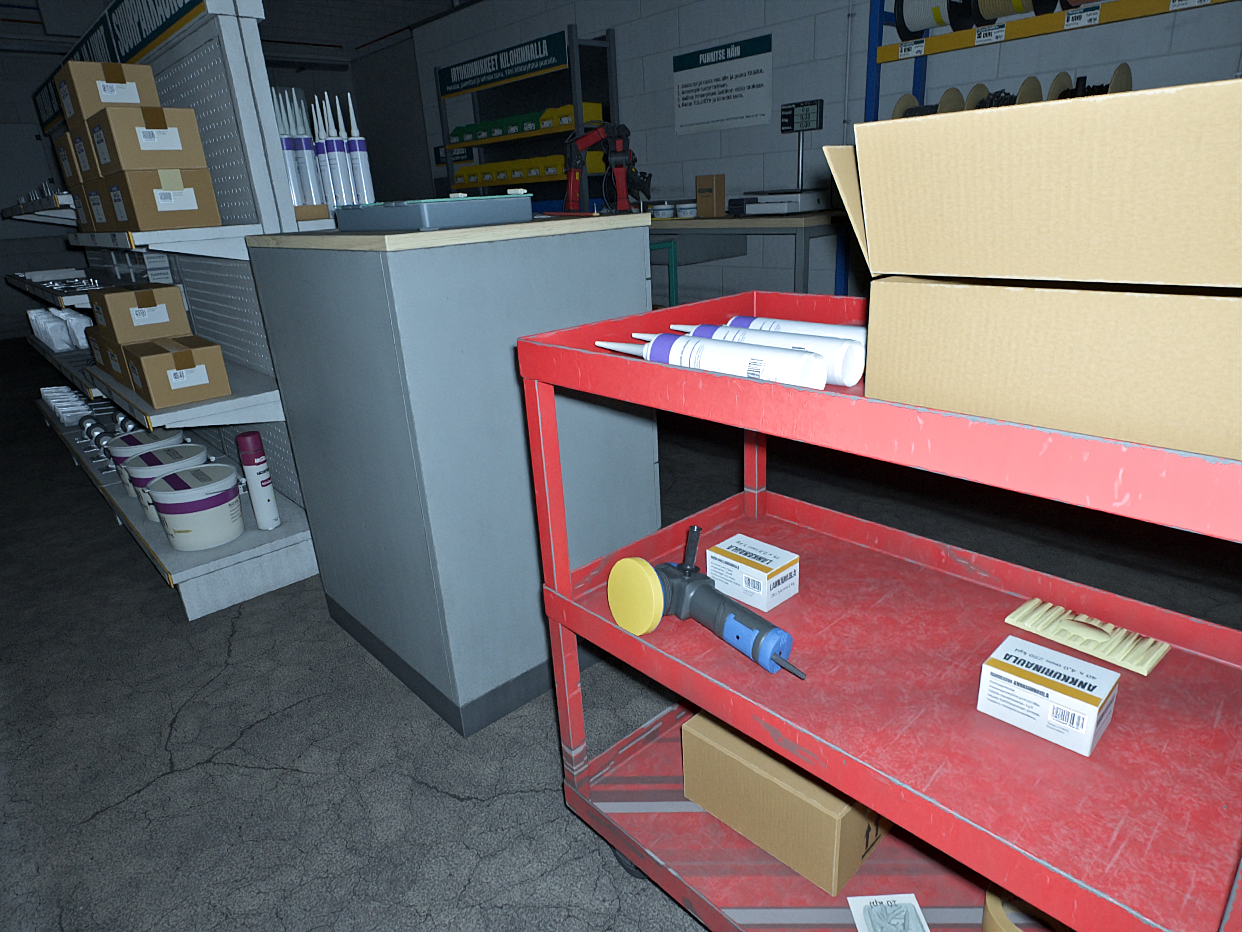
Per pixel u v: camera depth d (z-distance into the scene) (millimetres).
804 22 3642
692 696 859
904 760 755
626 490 1702
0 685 1817
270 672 1804
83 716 1684
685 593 990
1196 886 606
